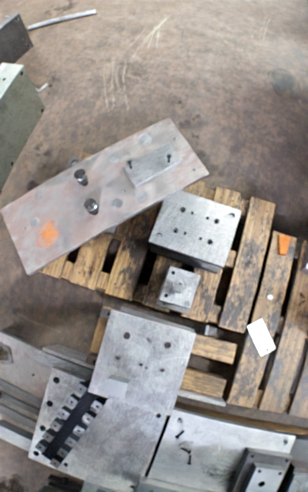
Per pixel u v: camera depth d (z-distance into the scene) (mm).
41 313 1308
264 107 1470
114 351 771
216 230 1061
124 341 775
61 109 1487
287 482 889
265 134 1441
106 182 1074
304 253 1203
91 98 1495
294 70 1520
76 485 1147
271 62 1530
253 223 1228
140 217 1239
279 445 933
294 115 1462
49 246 1038
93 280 1199
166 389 752
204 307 1174
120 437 952
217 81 1502
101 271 1336
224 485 910
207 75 1510
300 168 1407
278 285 1183
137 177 1056
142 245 1220
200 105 1474
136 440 950
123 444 948
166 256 1196
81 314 1306
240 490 861
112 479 922
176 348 770
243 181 1397
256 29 1584
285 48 1554
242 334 1279
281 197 1382
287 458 877
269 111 1466
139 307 1307
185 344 771
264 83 1500
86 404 871
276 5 1639
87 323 1299
